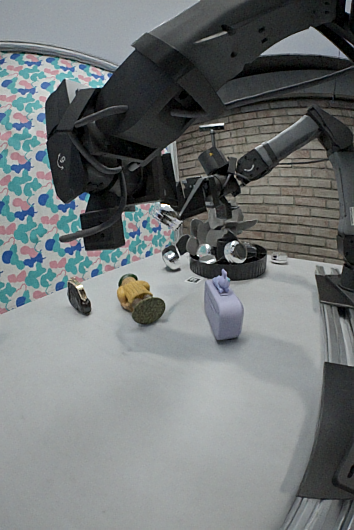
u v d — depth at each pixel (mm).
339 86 843
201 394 212
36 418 159
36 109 379
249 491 74
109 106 97
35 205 485
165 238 1026
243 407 180
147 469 115
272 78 1409
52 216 540
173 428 166
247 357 264
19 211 447
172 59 59
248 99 94
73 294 432
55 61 329
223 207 446
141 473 110
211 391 214
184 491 88
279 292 456
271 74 1380
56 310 458
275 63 1213
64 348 312
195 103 106
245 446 128
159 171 213
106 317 421
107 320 408
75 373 253
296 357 237
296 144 293
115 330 371
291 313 355
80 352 303
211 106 98
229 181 415
